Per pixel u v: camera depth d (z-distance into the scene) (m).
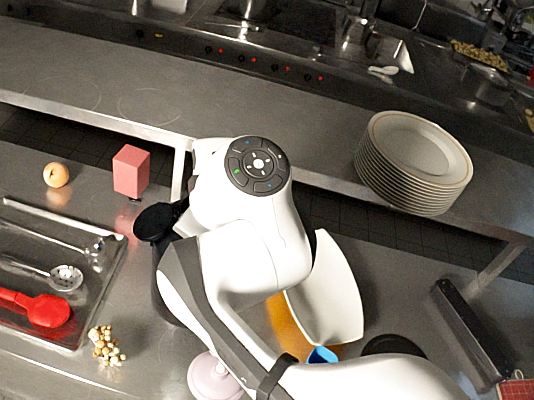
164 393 0.864
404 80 2.181
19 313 0.901
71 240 1.081
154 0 2.234
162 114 0.936
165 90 1.007
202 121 0.949
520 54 4.195
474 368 1.065
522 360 1.111
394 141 0.900
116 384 0.851
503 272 2.652
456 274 1.308
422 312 1.171
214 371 0.863
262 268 0.424
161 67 1.080
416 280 1.254
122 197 1.232
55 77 0.955
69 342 0.887
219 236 0.434
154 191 1.277
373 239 2.605
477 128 2.199
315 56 2.123
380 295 1.185
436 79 2.349
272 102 1.071
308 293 1.129
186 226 0.580
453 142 0.936
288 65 2.152
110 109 0.910
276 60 2.143
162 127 0.904
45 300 0.928
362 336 0.997
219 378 0.872
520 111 2.341
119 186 1.148
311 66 2.103
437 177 0.824
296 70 2.165
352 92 2.197
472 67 2.430
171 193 1.234
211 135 0.920
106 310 0.970
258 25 2.254
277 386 0.322
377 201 0.937
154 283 0.929
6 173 1.188
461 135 2.251
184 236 0.603
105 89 0.960
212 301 0.389
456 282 1.283
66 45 1.071
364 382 0.306
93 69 1.011
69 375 0.837
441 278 1.282
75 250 1.063
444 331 1.138
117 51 1.097
